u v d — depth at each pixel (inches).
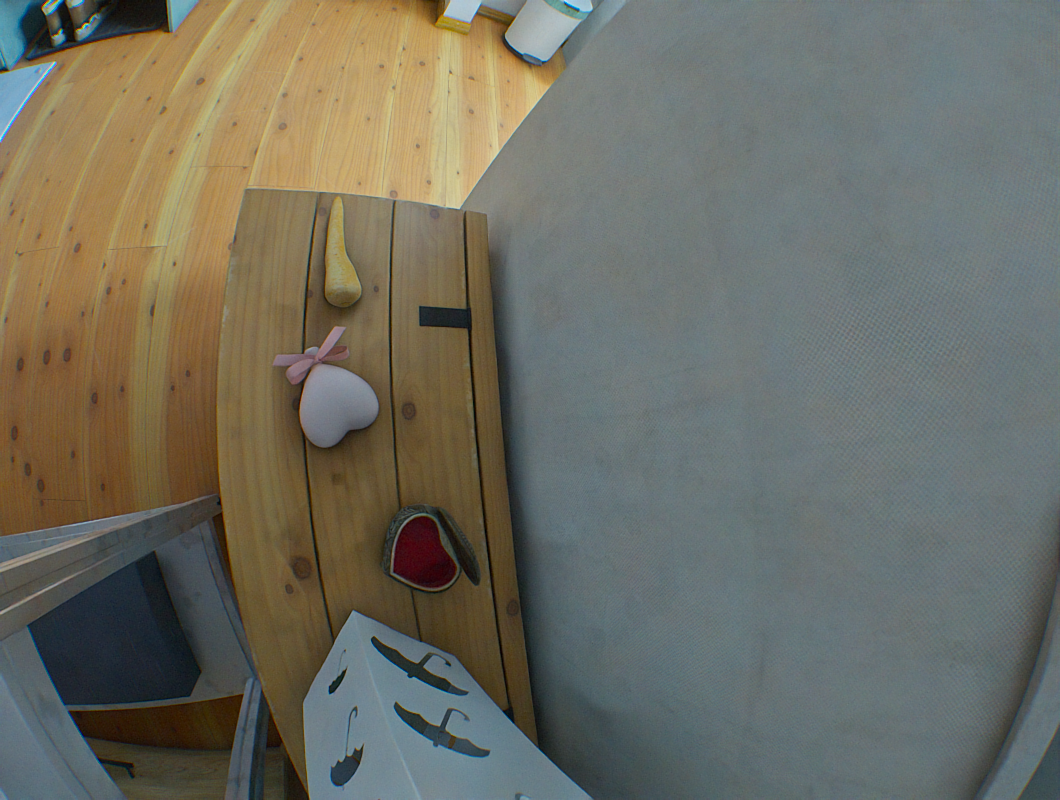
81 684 8.80
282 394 15.70
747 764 8.37
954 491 5.09
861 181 6.55
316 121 33.65
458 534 14.64
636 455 14.05
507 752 9.12
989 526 4.19
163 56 21.50
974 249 4.41
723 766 9.15
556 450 18.57
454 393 20.30
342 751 8.06
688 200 11.43
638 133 12.98
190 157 25.57
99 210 19.60
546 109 18.47
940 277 5.28
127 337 22.03
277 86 30.96
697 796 9.70
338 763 10.18
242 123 28.79
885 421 6.71
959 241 4.70
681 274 11.99
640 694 13.25
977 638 3.76
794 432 8.87
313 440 15.05
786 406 9.08
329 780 7.31
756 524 9.76
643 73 12.26
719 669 10.23
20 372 14.01
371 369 18.17
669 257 12.37
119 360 21.43
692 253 11.53
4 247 11.43
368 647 12.33
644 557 13.59
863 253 6.89
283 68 31.29
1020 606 3.00
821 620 7.61
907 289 6.04
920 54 3.90
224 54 26.63
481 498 20.63
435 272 20.66
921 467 5.87
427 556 16.45
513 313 22.01
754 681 9.02
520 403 21.50
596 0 47.63
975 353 4.71
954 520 5.00
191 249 26.02
